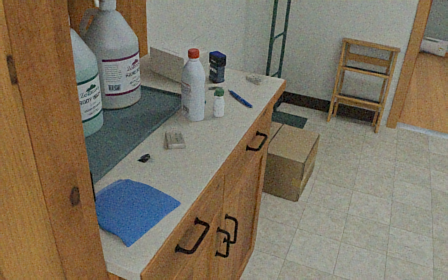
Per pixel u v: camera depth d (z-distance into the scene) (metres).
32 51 0.419
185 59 1.262
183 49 1.325
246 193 1.410
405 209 2.215
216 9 2.063
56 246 0.543
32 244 0.492
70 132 0.512
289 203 2.224
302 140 2.284
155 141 1.006
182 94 1.086
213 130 1.064
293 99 3.240
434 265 1.866
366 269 1.840
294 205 2.211
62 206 0.532
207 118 1.118
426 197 2.313
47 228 0.513
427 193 2.346
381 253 1.928
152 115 1.110
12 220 0.450
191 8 1.798
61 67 0.467
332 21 2.830
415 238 2.021
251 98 1.238
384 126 3.030
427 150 2.764
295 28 2.962
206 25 1.997
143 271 0.662
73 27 1.114
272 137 2.296
